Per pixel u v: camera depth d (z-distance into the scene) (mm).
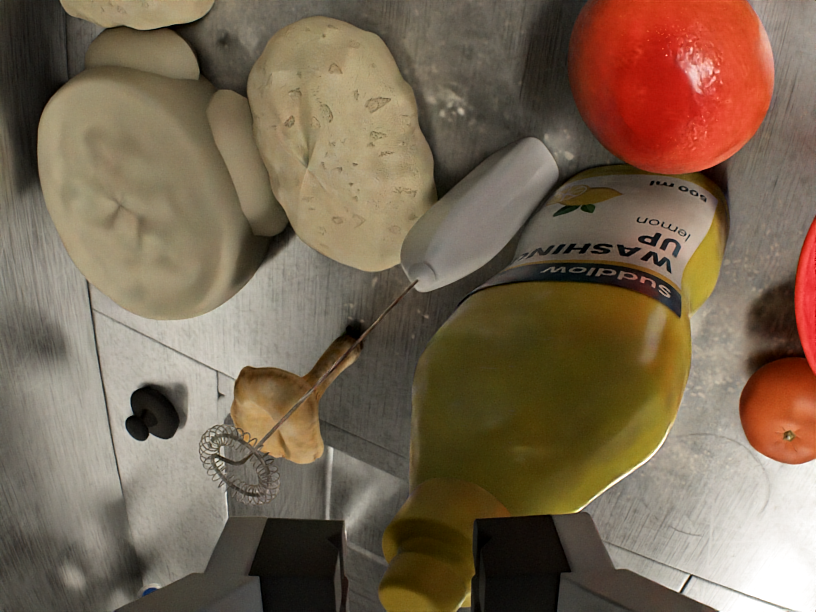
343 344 455
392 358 465
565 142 353
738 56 237
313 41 351
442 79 366
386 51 359
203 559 697
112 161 432
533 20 332
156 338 563
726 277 346
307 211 382
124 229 450
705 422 387
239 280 446
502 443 193
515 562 85
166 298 464
